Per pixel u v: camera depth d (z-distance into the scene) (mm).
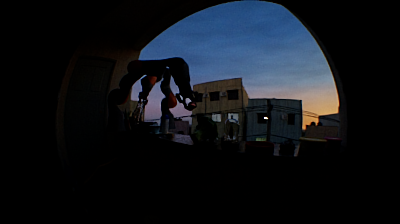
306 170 222
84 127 817
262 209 307
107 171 957
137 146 878
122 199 776
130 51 1309
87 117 868
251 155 344
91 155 899
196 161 500
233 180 398
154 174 731
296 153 275
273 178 305
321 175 159
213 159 450
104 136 1158
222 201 421
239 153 369
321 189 128
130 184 1164
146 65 584
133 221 509
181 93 564
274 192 292
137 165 926
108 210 461
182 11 707
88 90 821
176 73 565
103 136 1140
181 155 553
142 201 884
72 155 516
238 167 388
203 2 550
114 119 749
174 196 614
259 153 340
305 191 200
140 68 585
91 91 879
